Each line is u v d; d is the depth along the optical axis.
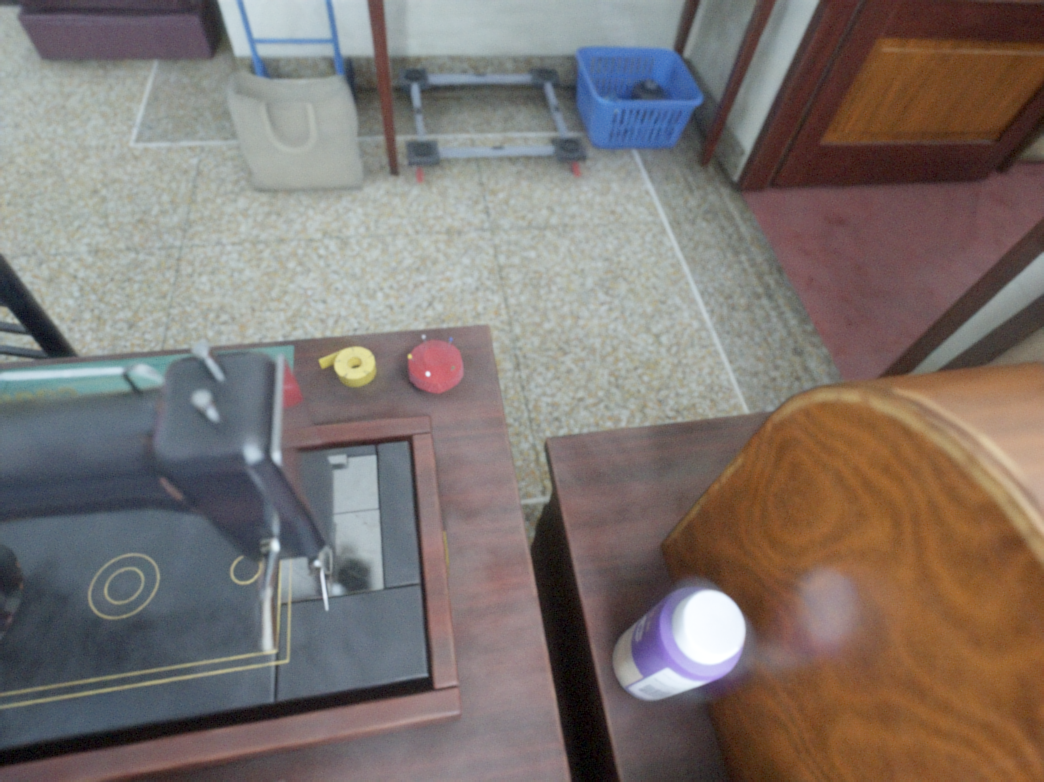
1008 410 0.250
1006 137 2.094
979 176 2.240
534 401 1.515
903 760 0.275
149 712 0.370
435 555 0.448
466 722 0.450
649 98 2.179
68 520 0.429
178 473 0.236
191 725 0.419
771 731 0.391
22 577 0.405
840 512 0.304
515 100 2.246
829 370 1.670
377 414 0.589
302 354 0.619
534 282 1.739
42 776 0.350
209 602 0.409
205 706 0.375
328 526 0.335
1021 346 1.089
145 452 0.242
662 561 0.556
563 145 1.980
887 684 0.281
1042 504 0.208
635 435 0.629
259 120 1.655
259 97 1.740
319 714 0.382
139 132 1.934
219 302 1.586
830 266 1.912
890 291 1.877
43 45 2.058
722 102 1.939
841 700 0.316
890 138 2.017
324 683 0.389
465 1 2.022
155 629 0.396
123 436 0.241
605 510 0.579
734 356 1.663
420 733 0.443
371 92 2.184
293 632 0.404
